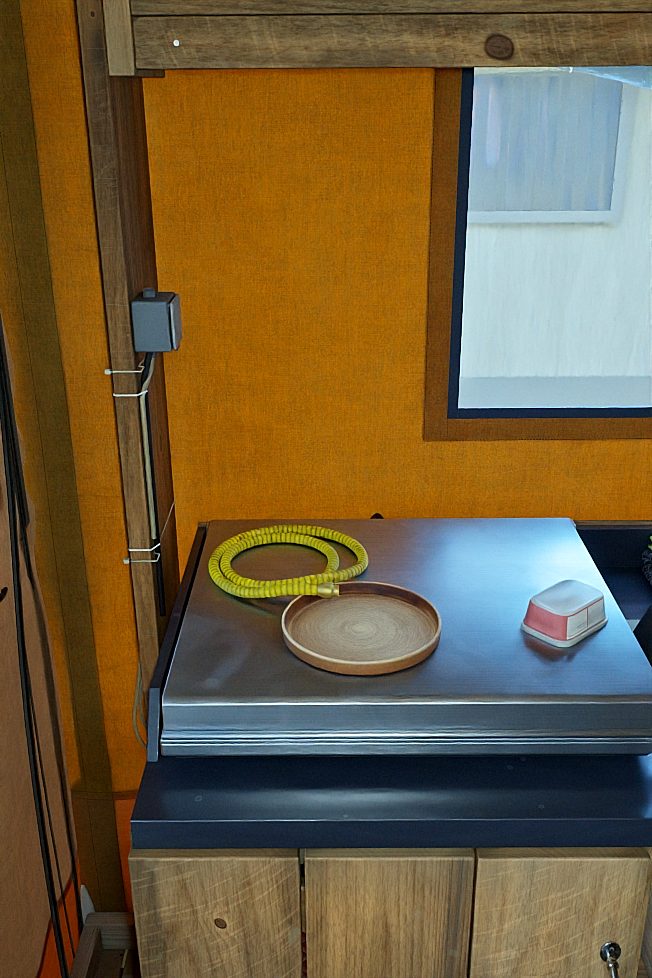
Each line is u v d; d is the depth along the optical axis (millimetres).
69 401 1590
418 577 1343
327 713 1085
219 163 1452
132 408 1284
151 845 1061
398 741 1099
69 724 1845
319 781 1105
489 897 1084
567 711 1084
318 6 1095
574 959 1121
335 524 1507
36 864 1713
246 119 1425
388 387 1581
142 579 1384
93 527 1677
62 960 1833
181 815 1055
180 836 1056
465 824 1049
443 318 1539
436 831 1053
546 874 1070
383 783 1101
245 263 1512
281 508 1665
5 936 1557
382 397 1588
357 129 1433
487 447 1624
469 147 1435
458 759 1140
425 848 1075
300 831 1053
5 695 1519
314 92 1407
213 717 1088
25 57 1388
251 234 1494
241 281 1523
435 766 1128
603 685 1099
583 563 1379
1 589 1519
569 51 1115
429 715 1086
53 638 1771
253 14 1100
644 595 1503
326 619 1225
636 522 1580
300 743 1101
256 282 1523
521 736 1087
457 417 1600
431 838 1057
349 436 1615
